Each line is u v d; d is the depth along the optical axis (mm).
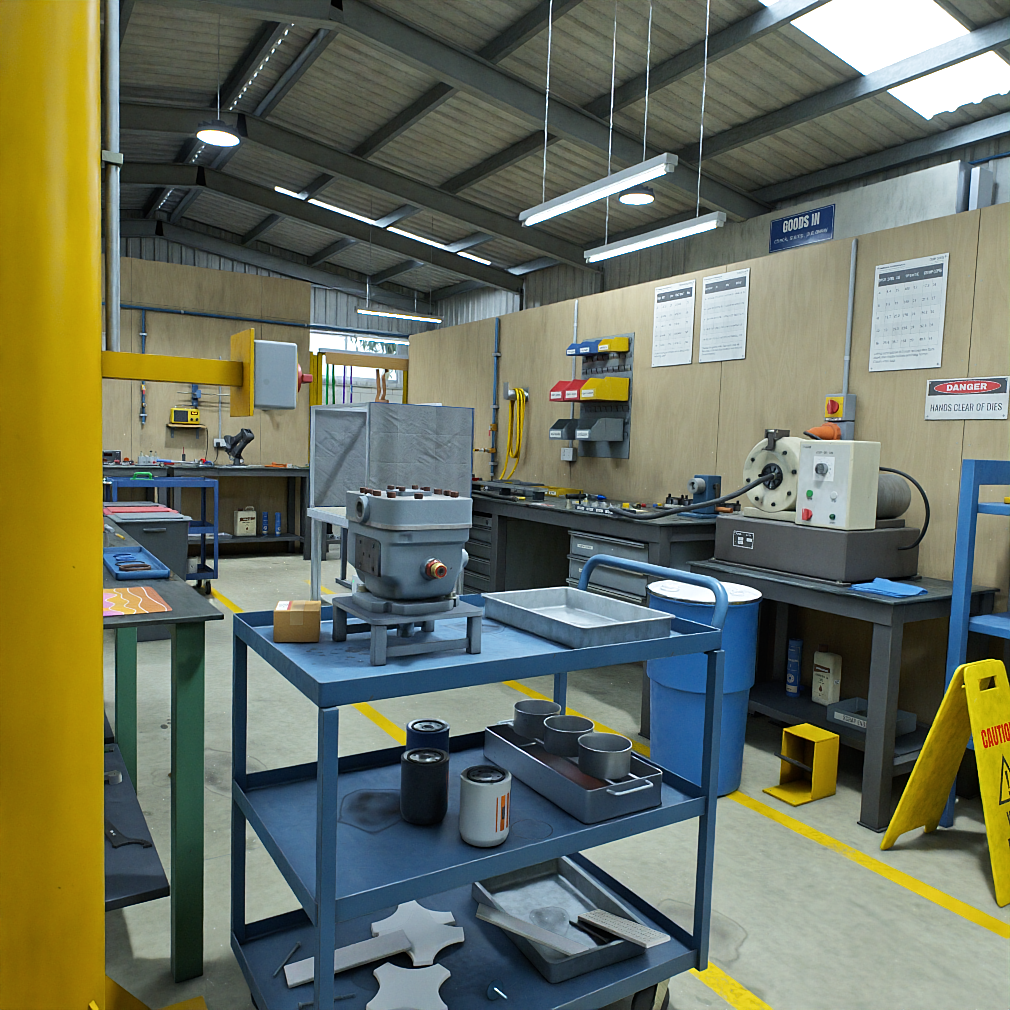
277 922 1742
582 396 4504
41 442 1140
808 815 2702
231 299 7987
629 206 9158
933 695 3077
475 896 1880
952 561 3009
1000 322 2854
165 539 4651
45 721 1171
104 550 2484
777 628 3572
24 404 1127
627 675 4294
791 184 7792
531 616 1689
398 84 7224
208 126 6051
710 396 4023
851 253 3349
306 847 1455
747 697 2840
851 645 3372
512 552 4531
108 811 2147
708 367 4032
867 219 6835
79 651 1200
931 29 5358
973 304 2936
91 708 1228
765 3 5356
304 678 1252
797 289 3577
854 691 3362
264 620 1673
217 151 9489
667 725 2833
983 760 2259
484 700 3797
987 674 2347
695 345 4105
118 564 2268
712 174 8006
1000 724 2334
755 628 2804
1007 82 5812
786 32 5662
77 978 1232
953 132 6471
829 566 2827
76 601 1190
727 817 2667
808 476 2908
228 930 1969
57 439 1152
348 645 1548
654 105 6866
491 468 5759
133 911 2034
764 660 3690
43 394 1136
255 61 6786
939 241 3036
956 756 2507
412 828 1540
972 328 2937
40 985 1198
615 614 1826
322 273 13401
